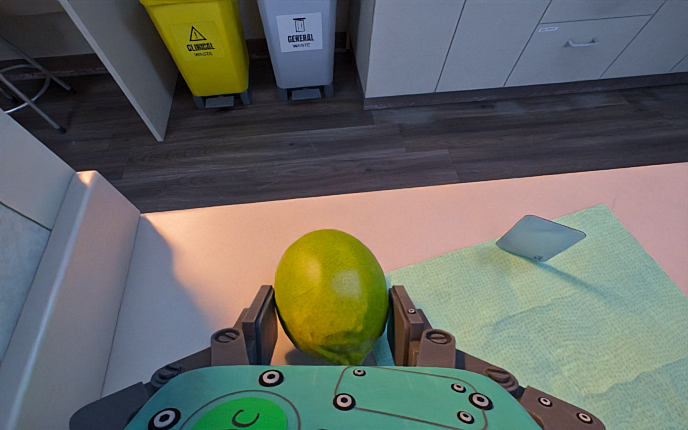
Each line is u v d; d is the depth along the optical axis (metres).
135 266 0.201
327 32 1.226
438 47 1.173
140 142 1.411
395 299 0.145
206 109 1.505
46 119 1.384
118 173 1.326
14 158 0.143
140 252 0.205
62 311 0.144
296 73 1.381
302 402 0.074
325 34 1.233
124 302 0.189
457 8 1.053
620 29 1.180
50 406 0.134
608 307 0.180
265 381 0.081
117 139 1.424
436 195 0.222
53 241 0.155
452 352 0.107
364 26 1.211
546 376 0.163
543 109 1.455
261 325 0.127
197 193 1.265
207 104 1.418
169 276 0.197
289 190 1.261
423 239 0.205
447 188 0.225
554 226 0.164
